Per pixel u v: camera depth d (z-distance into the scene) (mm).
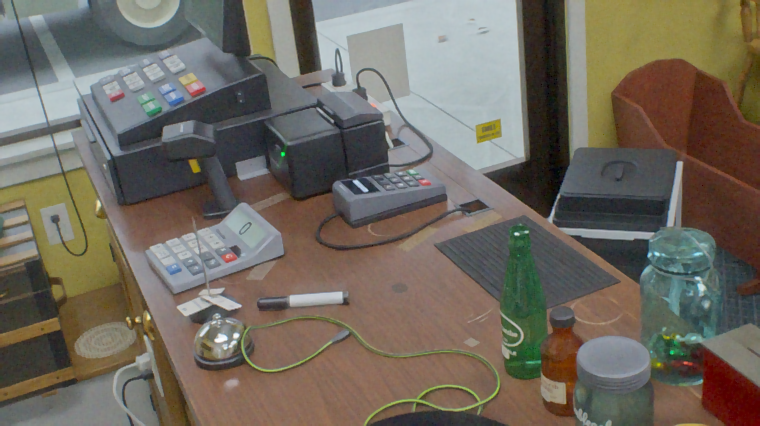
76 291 2935
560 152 3492
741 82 3502
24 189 2762
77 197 2831
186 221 1781
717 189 3050
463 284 1480
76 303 2881
